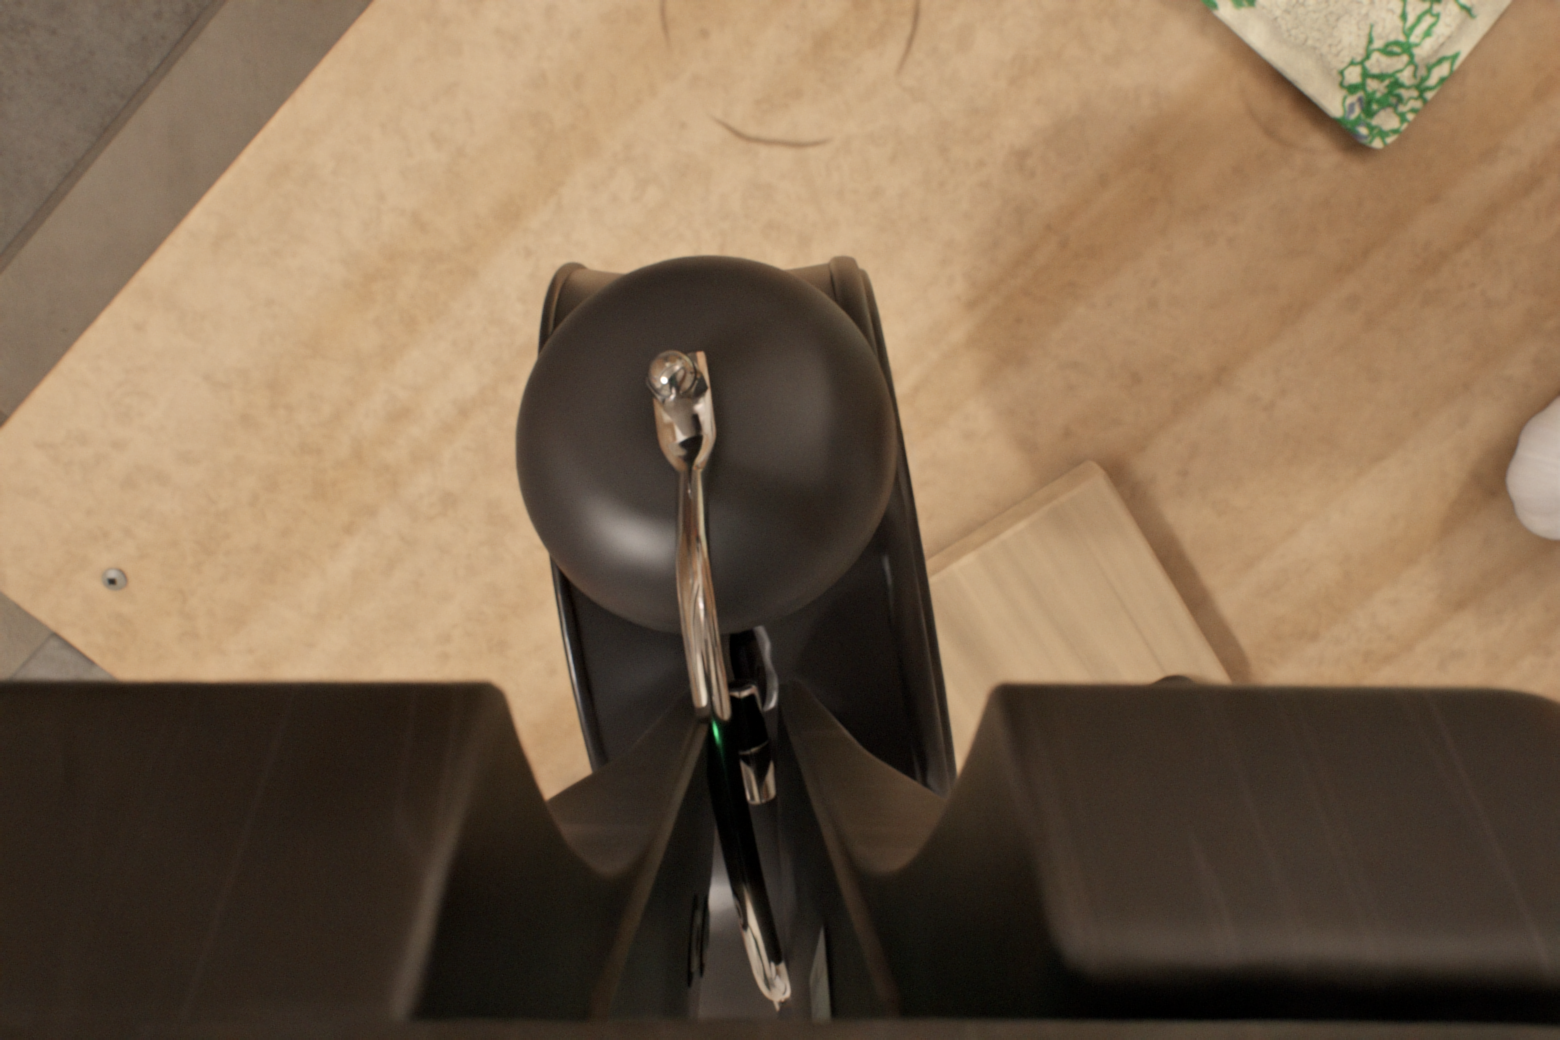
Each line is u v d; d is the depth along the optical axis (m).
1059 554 0.409
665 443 0.145
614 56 0.366
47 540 0.407
